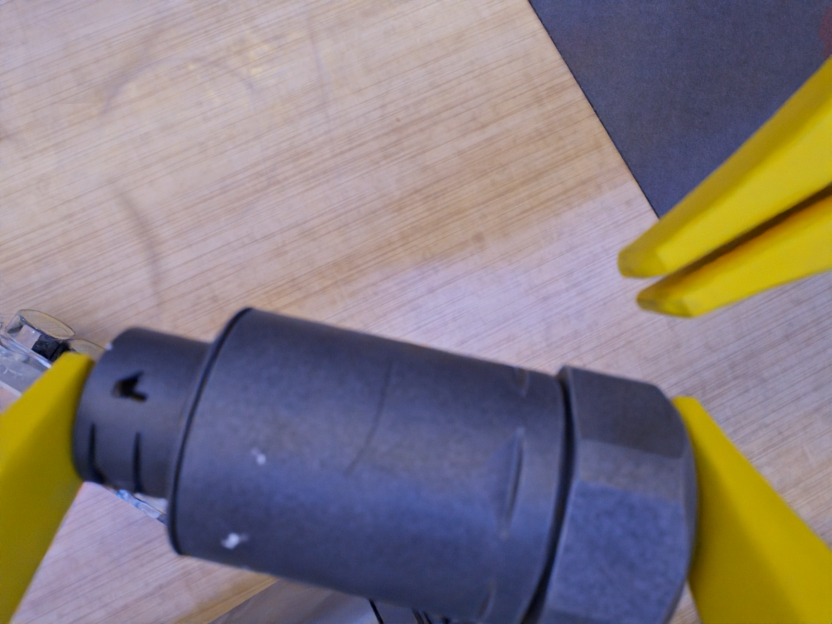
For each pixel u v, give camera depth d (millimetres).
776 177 85
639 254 91
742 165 91
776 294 352
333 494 78
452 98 328
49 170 301
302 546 80
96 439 86
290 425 79
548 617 78
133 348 90
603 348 338
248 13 314
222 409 80
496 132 331
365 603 235
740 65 347
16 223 299
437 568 79
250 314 91
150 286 307
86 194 304
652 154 340
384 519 78
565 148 336
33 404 82
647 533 77
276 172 316
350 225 320
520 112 333
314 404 81
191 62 310
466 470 79
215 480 79
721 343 347
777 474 352
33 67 301
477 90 329
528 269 333
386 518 78
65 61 303
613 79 337
